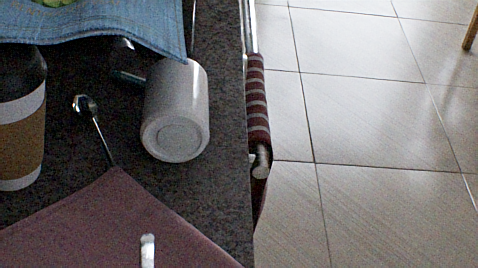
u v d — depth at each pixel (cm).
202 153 52.2
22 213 45.3
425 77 228.9
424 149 197.8
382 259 162.6
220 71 61.2
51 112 54.0
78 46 60.7
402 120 207.8
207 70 61.1
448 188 185.5
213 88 59.0
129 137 52.7
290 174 182.8
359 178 184.7
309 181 181.5
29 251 41.9
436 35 252.9
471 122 211.3
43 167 49.0
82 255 42.1
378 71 228.0
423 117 210.3
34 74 41.1
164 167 50.5
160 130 48.5
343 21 252.5
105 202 45.9
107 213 45.1
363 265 160.5
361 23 253.0
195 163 51.2
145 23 46.2
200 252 42.4
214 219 47.0
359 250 164.2
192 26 65.7
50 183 47.8
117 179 47.7
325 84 218.2
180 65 51.9
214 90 58.8
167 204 47.6
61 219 44.4
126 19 45.1
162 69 51.8
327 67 226.3
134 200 46.3
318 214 172.2
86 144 51.5
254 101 86.3
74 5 46.9
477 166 194.5
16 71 39.9
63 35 42.9
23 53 42.0
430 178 188.0
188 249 42.7
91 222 44.4
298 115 203.7
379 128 203.3
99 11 45.2
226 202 48.4
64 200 46.4
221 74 60.8
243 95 58.7
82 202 46.0
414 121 208.1
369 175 186.1
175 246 43.1
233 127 55.1
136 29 44.5
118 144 51.9
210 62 62.1
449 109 215.5
